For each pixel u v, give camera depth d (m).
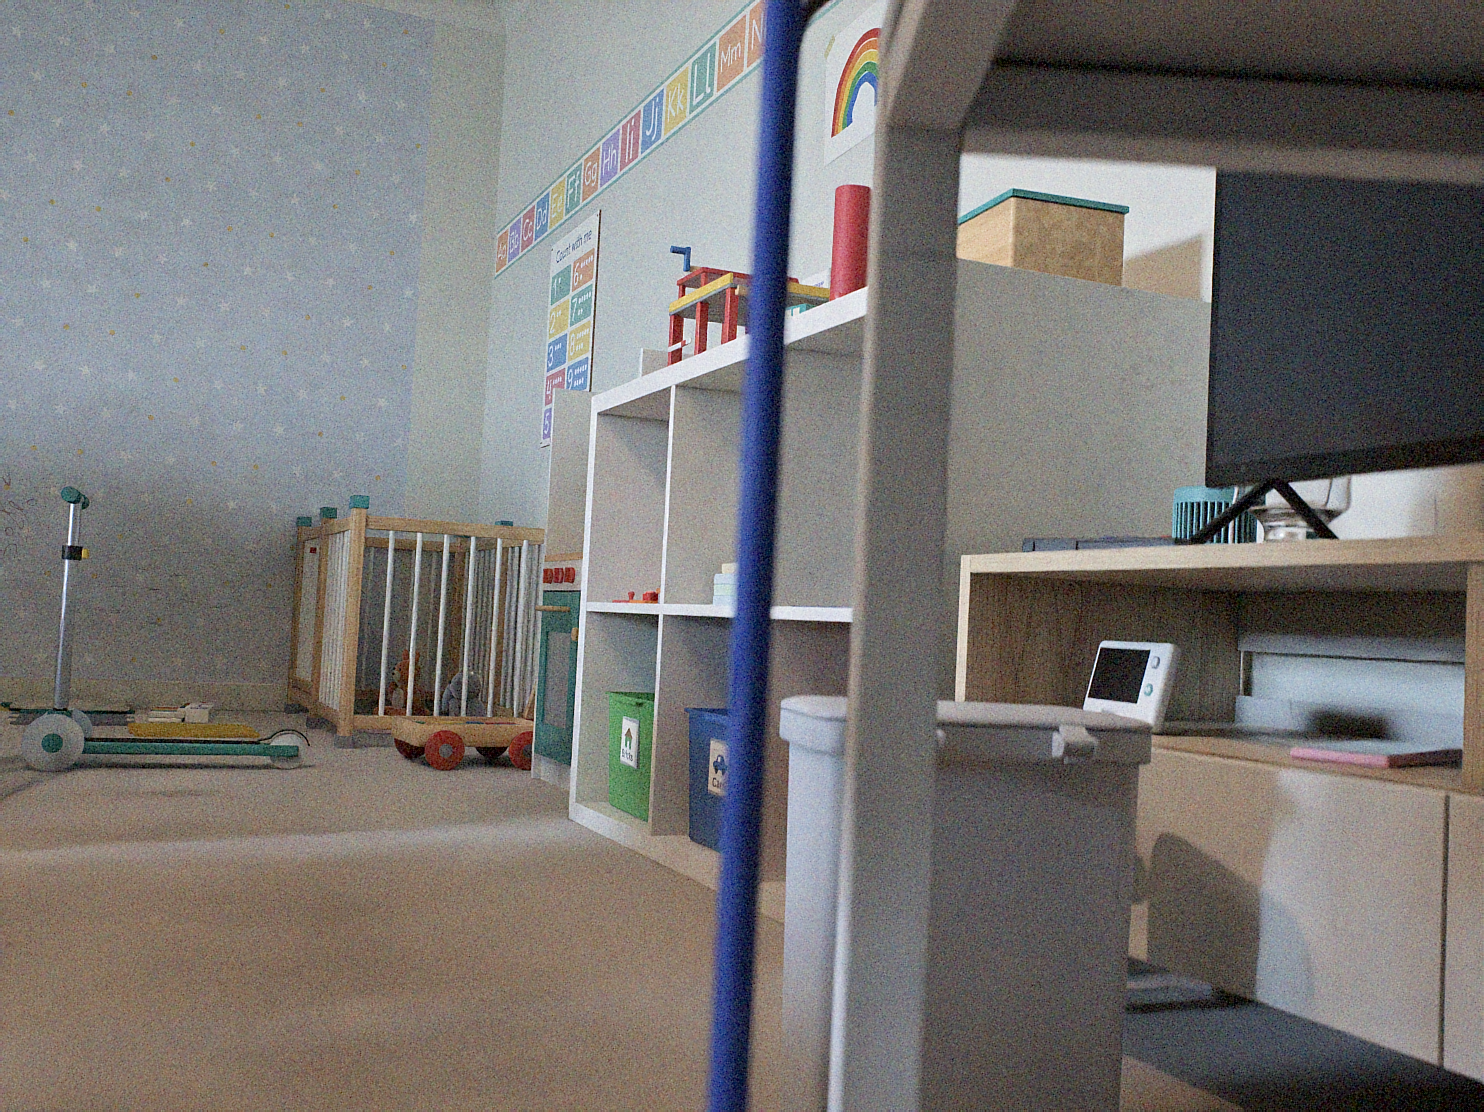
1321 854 0.981
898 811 0.410
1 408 4.401
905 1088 0.406
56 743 2.859
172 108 4.624
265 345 4.724
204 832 2.219
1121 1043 0.997
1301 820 0.999
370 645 4.840
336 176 4.831
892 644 0.412
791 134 0.254
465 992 1.368
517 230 4.756
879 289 0.417
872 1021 0.407
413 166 4.939
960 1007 0.971
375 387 4.868
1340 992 0.959
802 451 1.880
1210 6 0.381
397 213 4.912
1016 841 0.981
